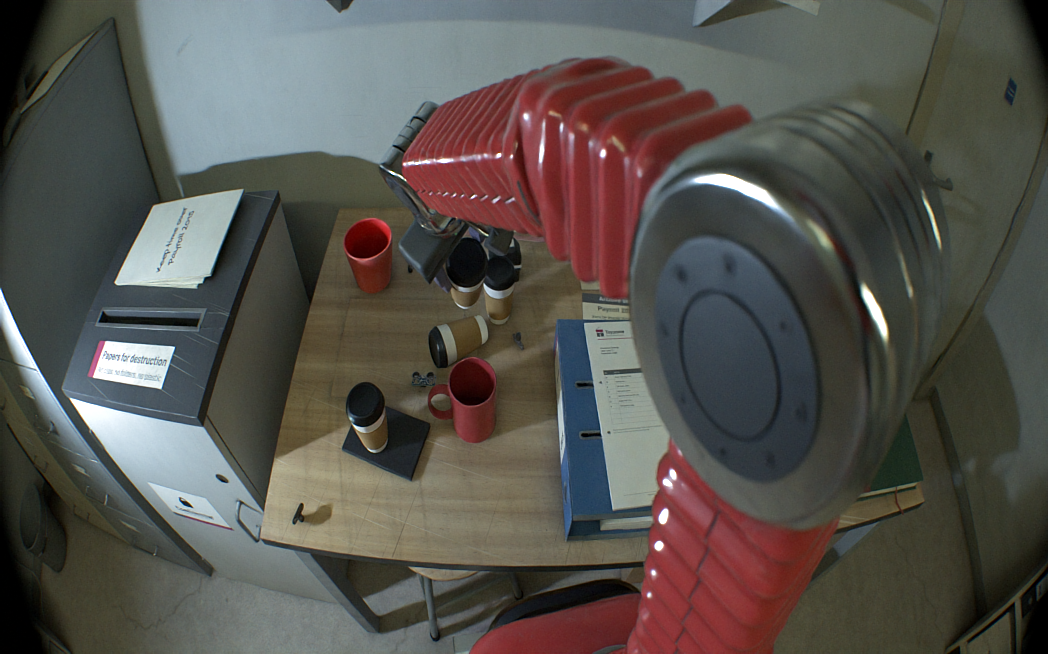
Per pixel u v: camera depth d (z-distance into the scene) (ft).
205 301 2.479
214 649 3.840
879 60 2.890
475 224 1.798
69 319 2.243
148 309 2.405
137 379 2.131
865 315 0.309
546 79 0.714
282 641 4.085
